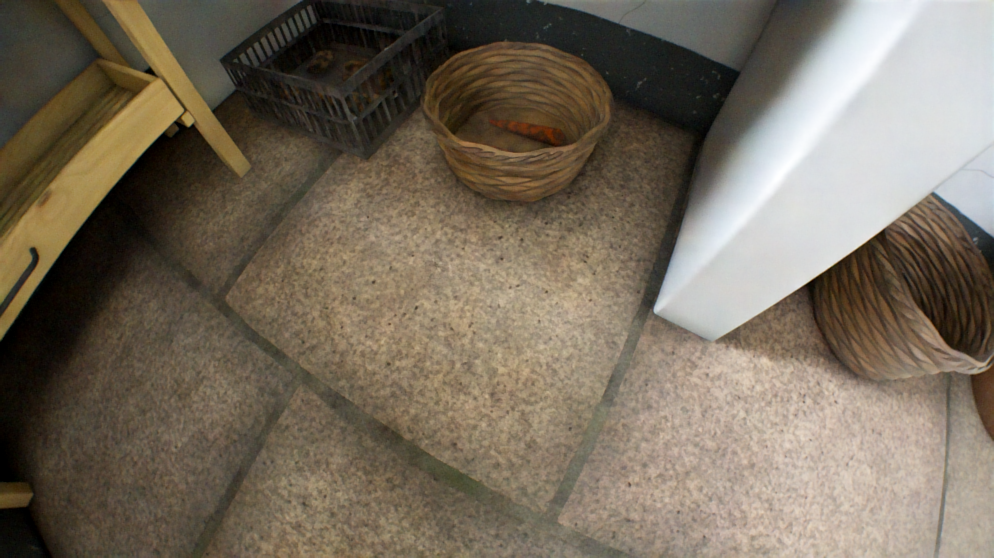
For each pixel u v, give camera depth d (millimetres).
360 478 435
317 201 625
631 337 525
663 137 699
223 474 421
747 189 318
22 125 406
